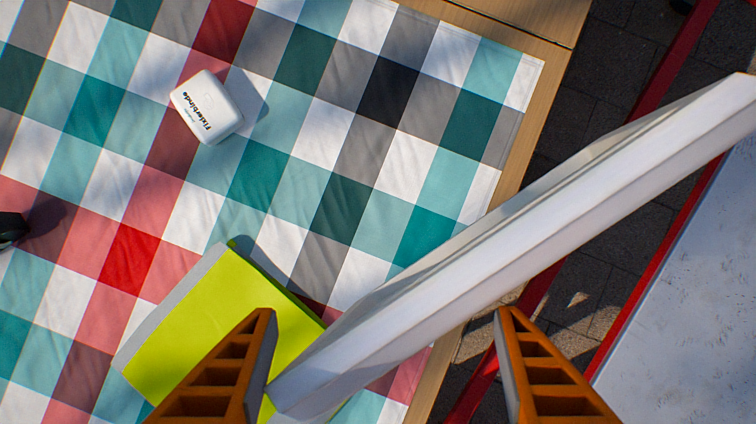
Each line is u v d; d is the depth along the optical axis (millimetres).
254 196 634
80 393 631
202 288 615
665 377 675
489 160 634
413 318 165
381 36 637
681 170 164
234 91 636
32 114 636
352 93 636
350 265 632
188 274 617
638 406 674
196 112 605
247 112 636
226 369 166
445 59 636
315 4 637
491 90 635
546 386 156
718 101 155
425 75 636
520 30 647
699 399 674
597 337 1389
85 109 636
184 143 635
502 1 638
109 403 630
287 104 636
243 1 638
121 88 636
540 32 637
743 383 674
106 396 631
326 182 634
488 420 1386
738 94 155
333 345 167
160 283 633
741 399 674
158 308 618
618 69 1400
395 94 635
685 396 674
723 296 676
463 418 1181
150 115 636
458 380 1388
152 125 636
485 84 635
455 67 636
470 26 637
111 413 630
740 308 676
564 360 165
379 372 176
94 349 631
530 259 166
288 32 637
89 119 636
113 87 636
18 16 638
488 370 1182
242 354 178
